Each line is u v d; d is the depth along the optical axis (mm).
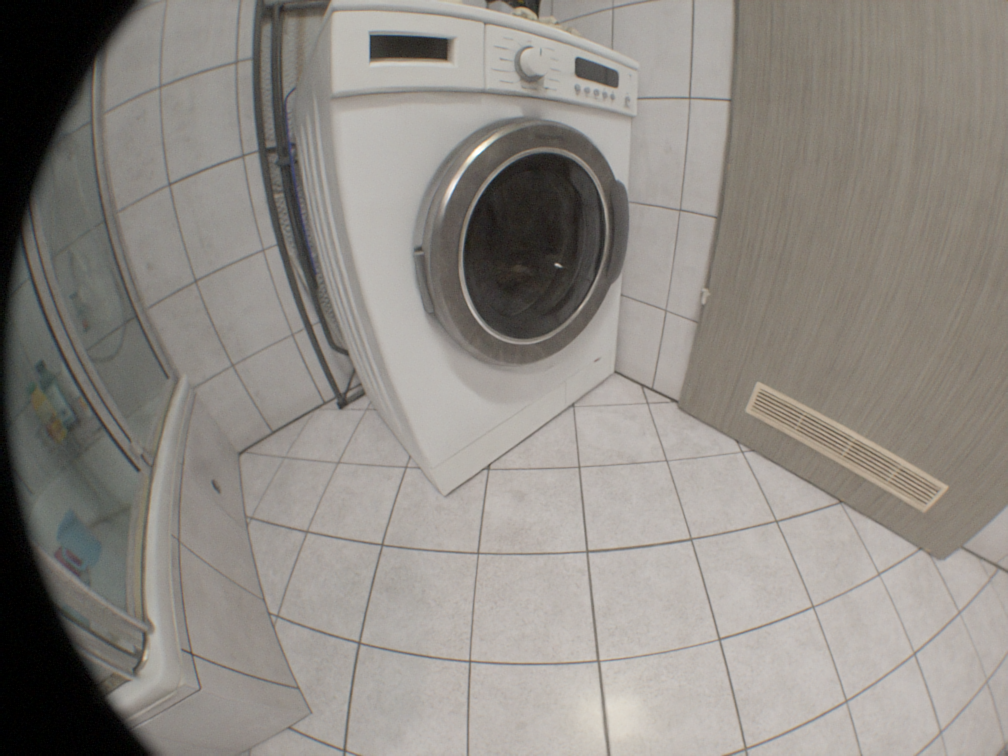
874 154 323
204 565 246
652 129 595
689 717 303
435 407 525
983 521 314
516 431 732
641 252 772
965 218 249
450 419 562
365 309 386
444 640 400
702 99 495
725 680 346
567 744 277
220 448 525
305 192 495
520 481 687
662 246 727
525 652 400
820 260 476
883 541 497
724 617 438
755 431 725
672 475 706
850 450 559
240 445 637
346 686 290
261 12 206
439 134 336
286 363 710
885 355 442
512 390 665
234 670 159
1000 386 270
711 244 646
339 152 257
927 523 430
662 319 823
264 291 595
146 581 113
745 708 299
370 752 209
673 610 459
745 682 337
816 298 510
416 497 631
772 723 266
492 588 489
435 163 353
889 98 254
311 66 234
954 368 341
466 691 334
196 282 430
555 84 407
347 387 835
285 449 686
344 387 892
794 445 656
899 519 487
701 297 684
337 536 522
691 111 522
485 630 424
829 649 347
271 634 301
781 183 465
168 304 378
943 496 394
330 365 829
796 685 310
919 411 414
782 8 275
